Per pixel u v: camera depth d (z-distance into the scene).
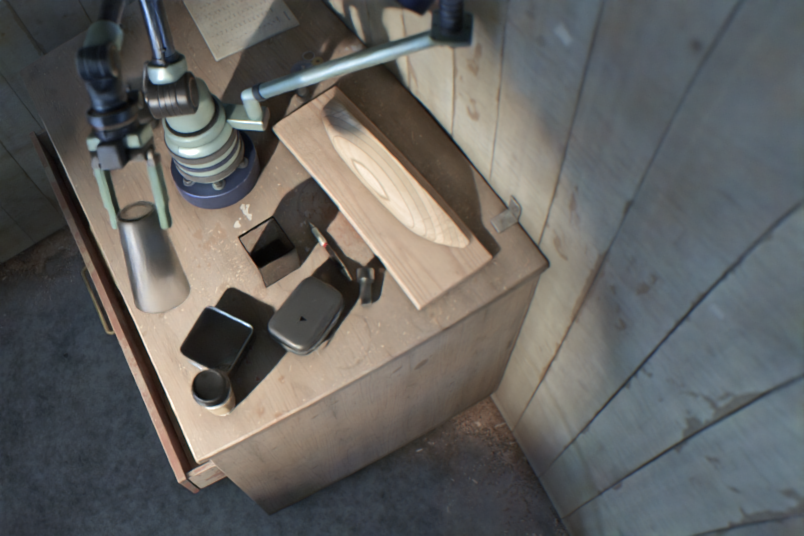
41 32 1.921
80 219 1.882
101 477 2.194
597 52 0.663
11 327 2.573
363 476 1.845
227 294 1.306
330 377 1.159
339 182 1.273
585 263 0.929
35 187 2.424
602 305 0.930
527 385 1.426
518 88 0.881
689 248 0.665
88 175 1.565
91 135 0.944
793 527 0.696
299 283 1.206
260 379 1.214
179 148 1.284
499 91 0.946
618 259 0.828
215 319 1.259
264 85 1.146
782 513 0.703
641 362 0.877
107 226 1.487
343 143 1.265
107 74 0.872
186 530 2.010
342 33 1.419
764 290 0.584
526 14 0.760
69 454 2.273
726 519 0.813
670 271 0.718
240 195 1.358
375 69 1.348
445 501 1.715
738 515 0.784
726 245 0.606
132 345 1.603
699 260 0.656
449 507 1.704
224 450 1.205
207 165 1.295
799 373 0.589
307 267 1.255
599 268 0.896
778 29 0.453
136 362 1.536
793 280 0.547
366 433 1.495
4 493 2.318
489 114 1.017
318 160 1.311
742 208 0.564
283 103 1.416
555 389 1.266
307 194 1.311
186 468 1.446
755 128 0.511
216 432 1.212
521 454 1.663
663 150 0.635
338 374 1.155
